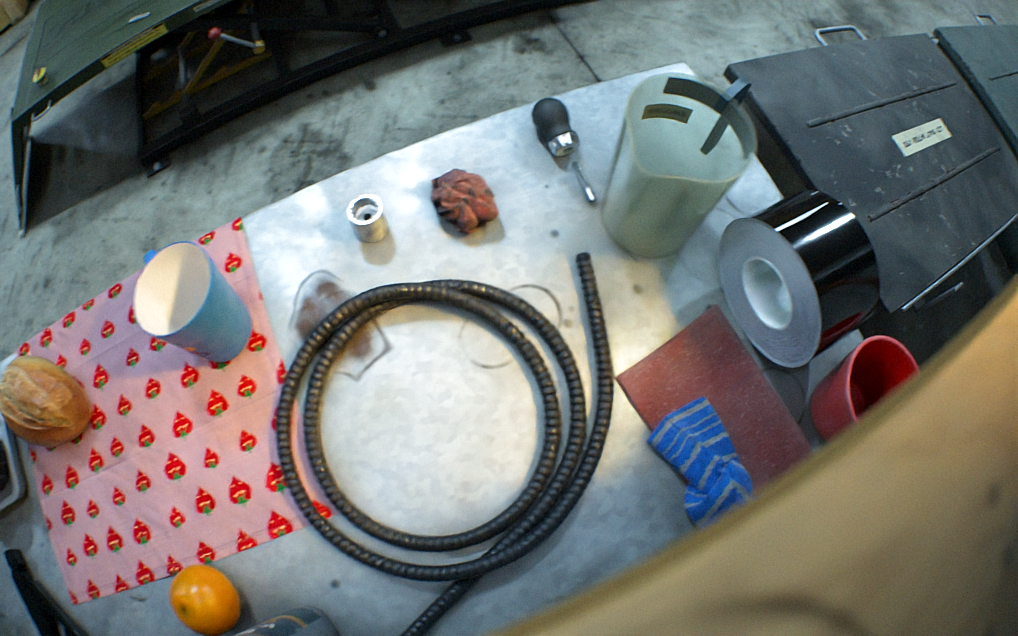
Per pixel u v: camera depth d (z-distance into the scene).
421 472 0.509
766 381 0.543
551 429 0.511
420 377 0.535
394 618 0.467
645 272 0.575
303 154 1.633
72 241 1.527
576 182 0.603
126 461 0.491
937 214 0.619
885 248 0.595
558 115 0.583
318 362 0.520
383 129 1.665
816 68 0.680
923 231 0.608
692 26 1.872
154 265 0.451
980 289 0.777
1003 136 0.741
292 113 1.680
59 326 0.528
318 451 0.497
